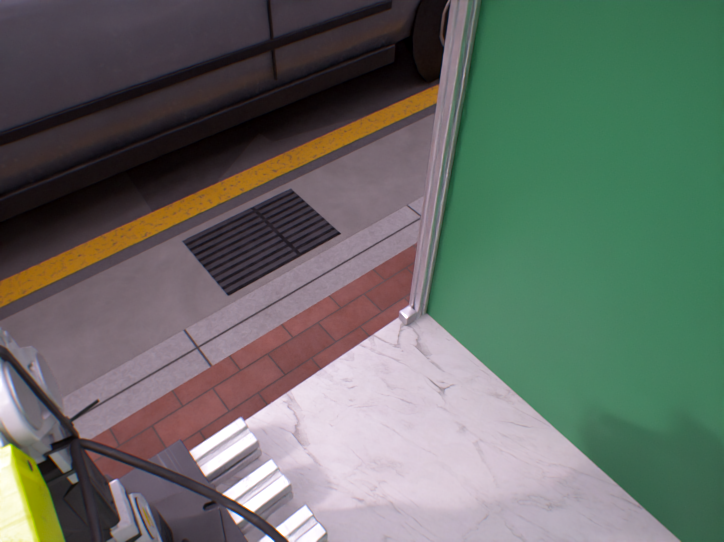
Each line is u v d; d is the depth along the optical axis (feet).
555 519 2.132
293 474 2.226
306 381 2.505
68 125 6.185
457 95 1.881
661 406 1.850
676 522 2.055
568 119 1.616
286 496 2.117
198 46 6.601
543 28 1.540
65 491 1.178
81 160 6.571
